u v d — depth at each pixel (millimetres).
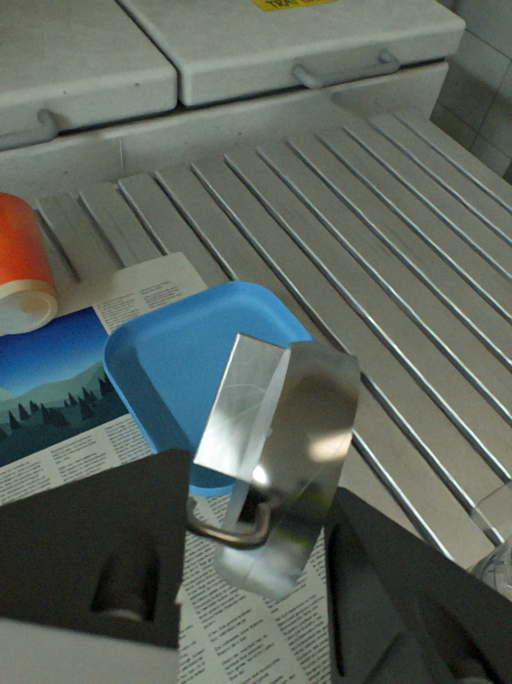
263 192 663
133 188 639
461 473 470
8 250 466
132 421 461
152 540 85
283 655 371
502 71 1798
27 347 492
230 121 873
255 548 96
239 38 833
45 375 477
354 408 117
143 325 505
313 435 112
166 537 87
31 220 504
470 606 92
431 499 452
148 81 750
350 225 646
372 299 579
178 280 561
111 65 742
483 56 1837
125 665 58
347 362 129
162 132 824
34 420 451
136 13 849
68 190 814
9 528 77
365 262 613
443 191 709
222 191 655
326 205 663
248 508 112
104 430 453
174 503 99
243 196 654
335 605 110
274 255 601
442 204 692
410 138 774
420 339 554
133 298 540
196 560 401
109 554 78
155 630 66
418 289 596
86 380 479
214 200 662
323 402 116
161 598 72
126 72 737
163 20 838
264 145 721
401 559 102
